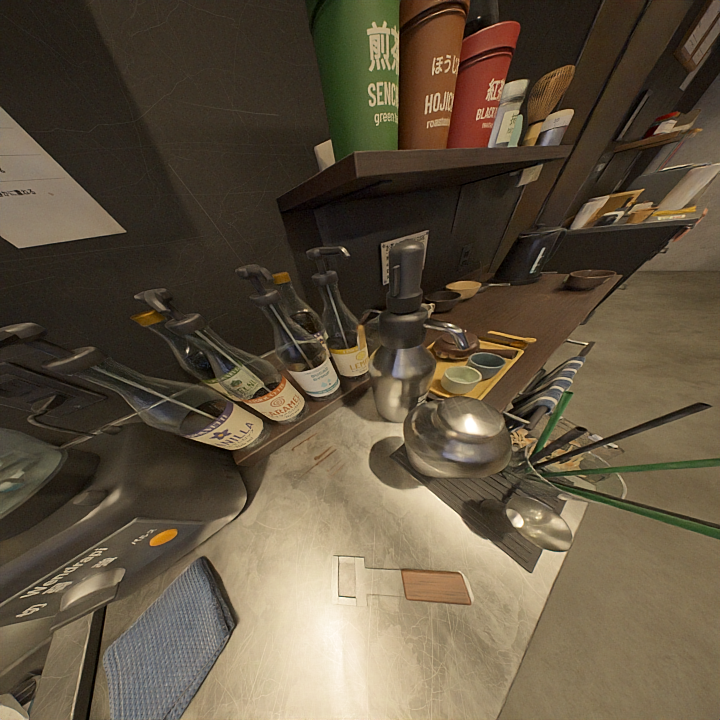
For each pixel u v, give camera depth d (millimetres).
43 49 158
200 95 213
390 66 166
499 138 303
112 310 269
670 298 1695
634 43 763
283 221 329
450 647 166
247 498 295
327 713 153
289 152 283
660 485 739
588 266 1278
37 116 171
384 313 188
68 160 191
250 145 256
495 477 257
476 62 219
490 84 230
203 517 225
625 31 745
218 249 299
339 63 163
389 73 169
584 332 1533
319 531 247
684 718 428
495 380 379
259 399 259
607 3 734
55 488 168
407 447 189
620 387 1096
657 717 433
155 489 194
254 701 162
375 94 174
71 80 171
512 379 390
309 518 260
